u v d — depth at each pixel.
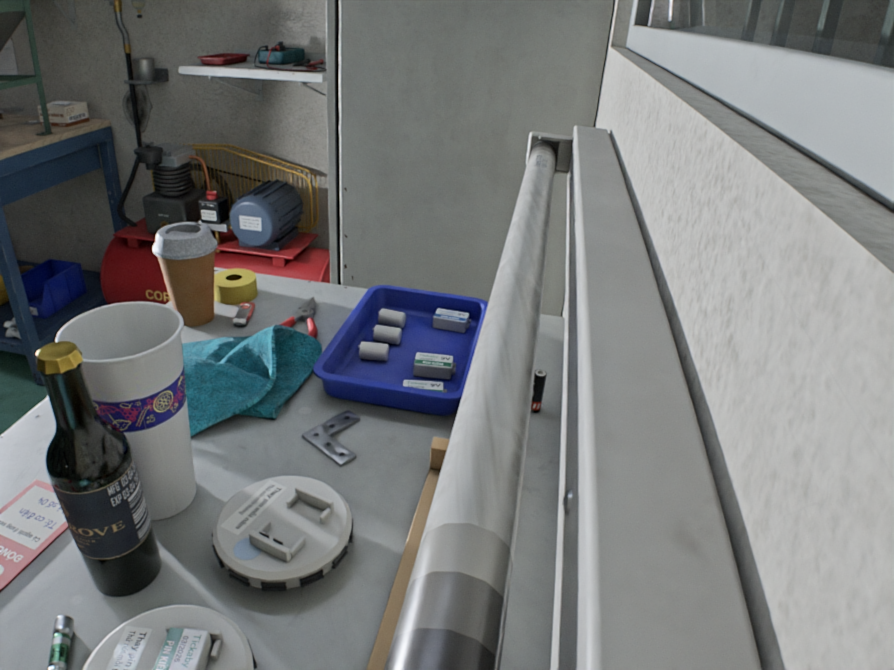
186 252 0.702
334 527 0.457
